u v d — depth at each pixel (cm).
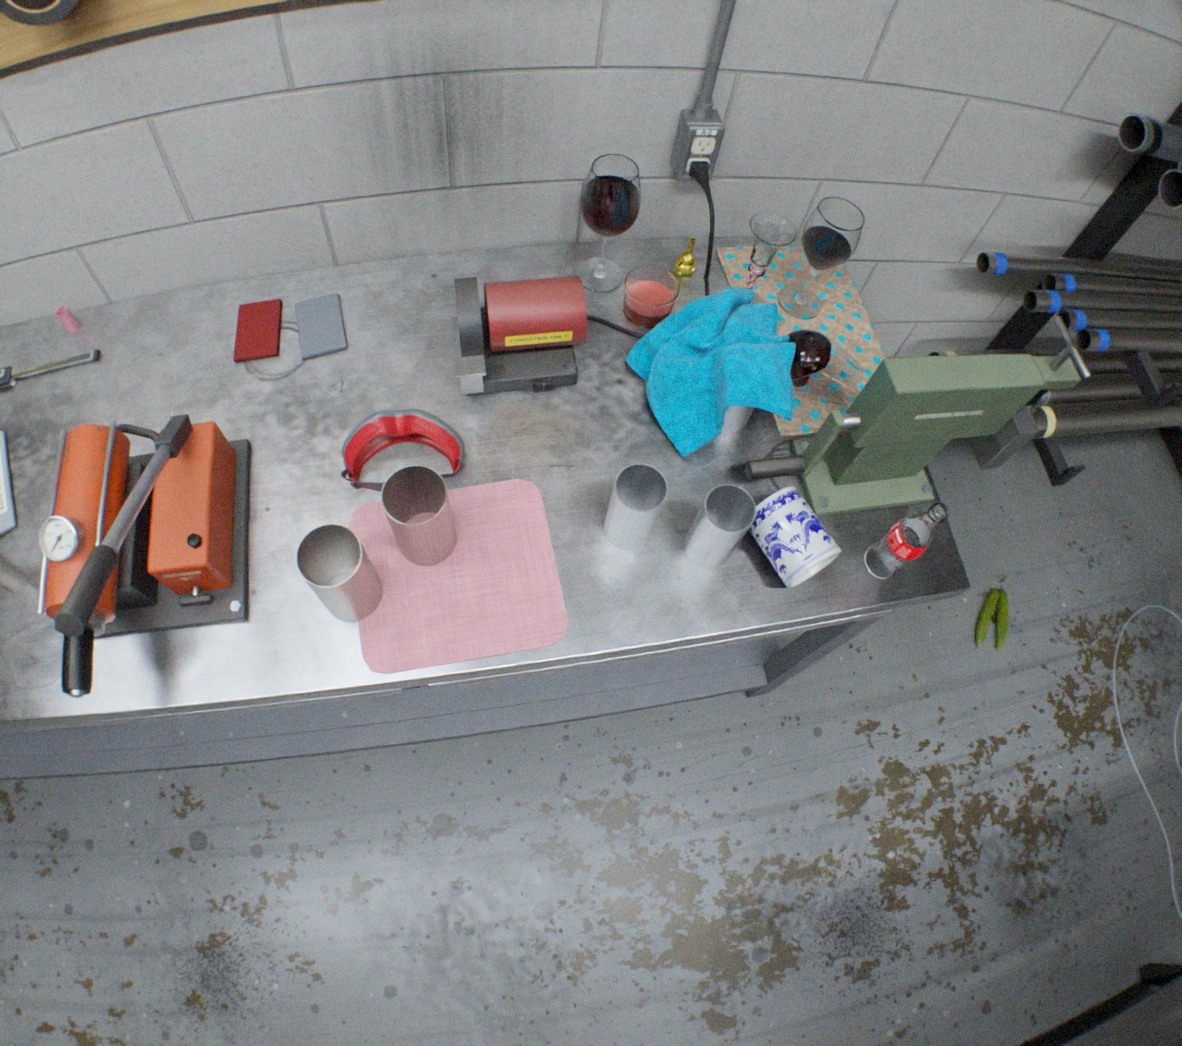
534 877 157.7
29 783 147.5
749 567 96.1
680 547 96.1
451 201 105.0
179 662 81.9
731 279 115.9
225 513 85.6
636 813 166.4
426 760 165.5
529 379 100.7
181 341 100.3
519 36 81.2
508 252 113.5
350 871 152.9
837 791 173.4
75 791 149.2
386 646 86.0
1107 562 210.8
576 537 95.0
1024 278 146.8
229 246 101.7
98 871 142.6
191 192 90.3
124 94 72.7
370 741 148.8
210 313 102.8
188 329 101.3
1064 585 205.2
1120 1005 154.4
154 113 76.8
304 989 140.3
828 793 173.0
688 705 178.3
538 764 168.4
